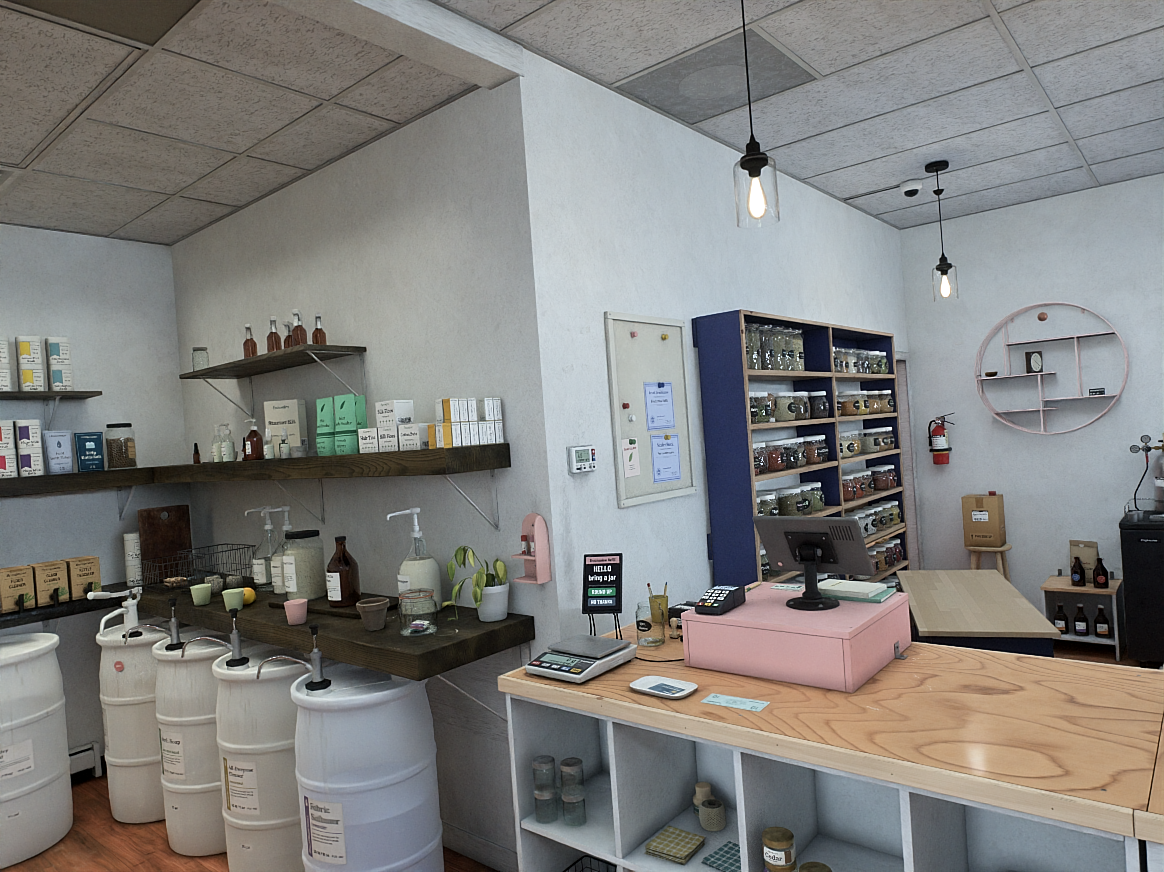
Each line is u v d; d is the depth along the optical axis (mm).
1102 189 5017
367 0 2189
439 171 2973
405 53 2465
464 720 3029
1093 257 5069
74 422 4133
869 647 1948
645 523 3115
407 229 3118
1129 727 1546
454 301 2956
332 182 3444
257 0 2172
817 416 4002
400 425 2749
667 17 2578
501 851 2932
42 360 4033
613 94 3096
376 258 3262
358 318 3369
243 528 4160
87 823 3583
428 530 3133
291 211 3678
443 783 3158
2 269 3918
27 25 2205
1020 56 3035
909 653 2122
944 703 1746
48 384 3898
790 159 4087
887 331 5515
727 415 3375
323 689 2613
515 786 2182
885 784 1501
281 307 3783
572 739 2369
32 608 3654
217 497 4341
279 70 2581
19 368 3776
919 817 1517
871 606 2077
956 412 5664
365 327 3339
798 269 4386
